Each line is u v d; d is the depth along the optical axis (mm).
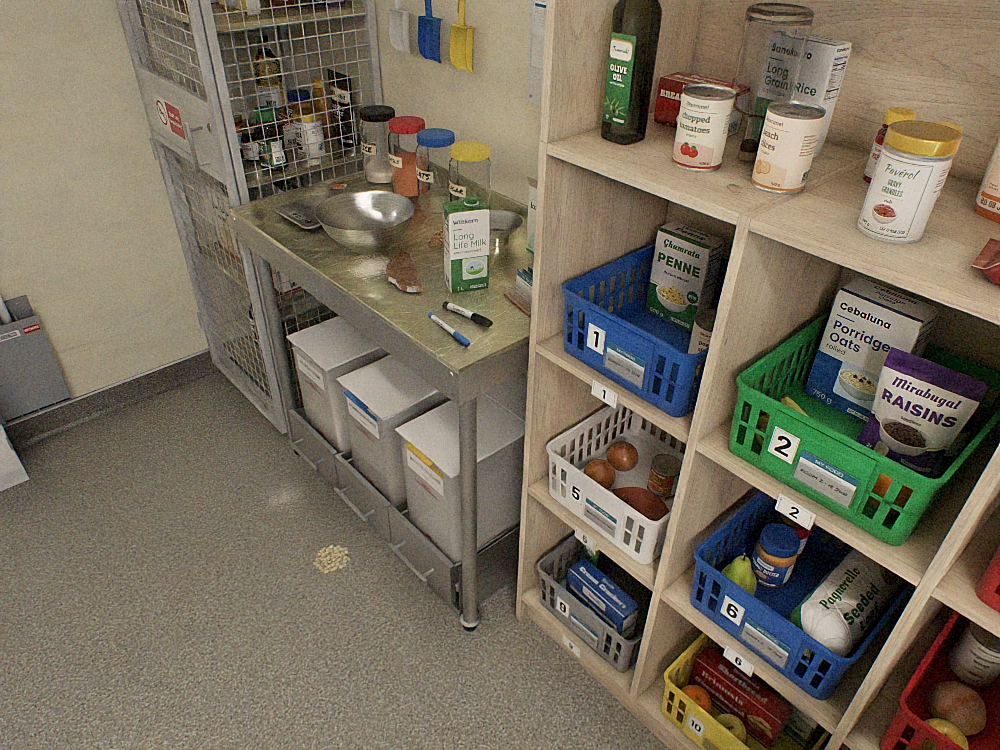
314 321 2729
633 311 1527
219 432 2584
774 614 1233
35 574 2072
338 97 2182
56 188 2223
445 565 1850
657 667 1673
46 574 2073
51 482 2370
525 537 1771
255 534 2206
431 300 1585
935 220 965
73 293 2398
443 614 1987
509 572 2052
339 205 1814
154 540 2180
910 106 1105
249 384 2676
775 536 1404
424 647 1904
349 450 2208
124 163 2320
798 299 1210
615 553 1512
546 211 1269
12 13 1959
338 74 2158
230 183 1970
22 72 2034
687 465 1237
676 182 1060
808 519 1083
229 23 1791
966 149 1071
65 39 2065
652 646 1568
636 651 1702
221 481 2386
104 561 2114
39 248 2268
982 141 1052
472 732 1724
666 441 1748
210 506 2296
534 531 1788
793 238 927
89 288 2425
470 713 1761
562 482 1579
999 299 795
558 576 1918
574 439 1710
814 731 1540
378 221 1841
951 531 920
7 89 2028
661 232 1416
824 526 1069
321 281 1698
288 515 2270
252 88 2483
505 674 1846
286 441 2551
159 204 2452
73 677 1820
